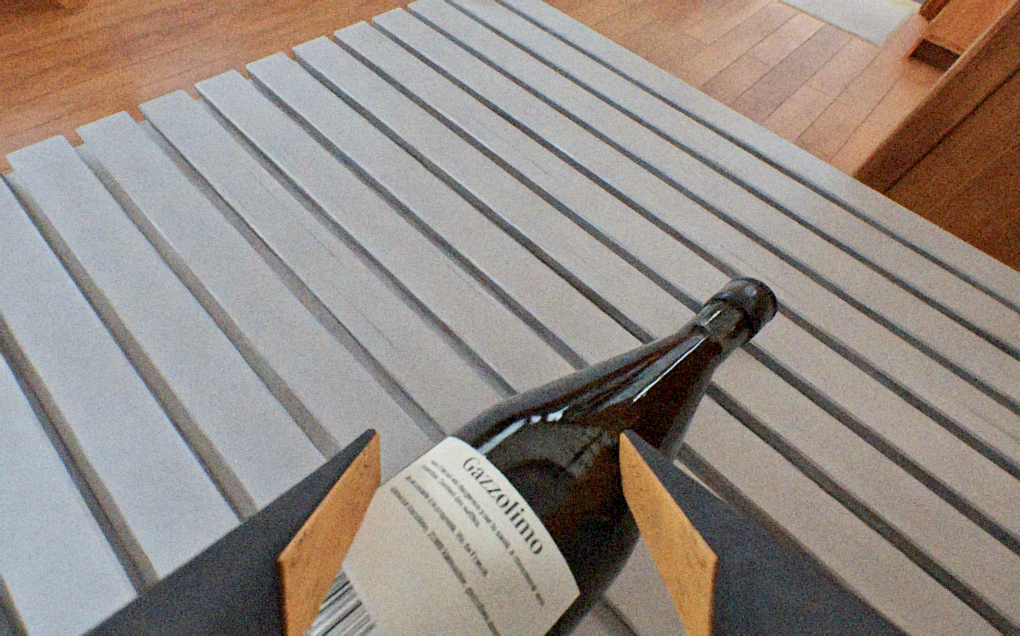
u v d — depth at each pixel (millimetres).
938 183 600
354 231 292
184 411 236
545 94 388
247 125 334
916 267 321
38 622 178
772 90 1789
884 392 266
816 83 1846
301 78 368
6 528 193
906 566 218
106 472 208
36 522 195
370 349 251
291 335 251
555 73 404
